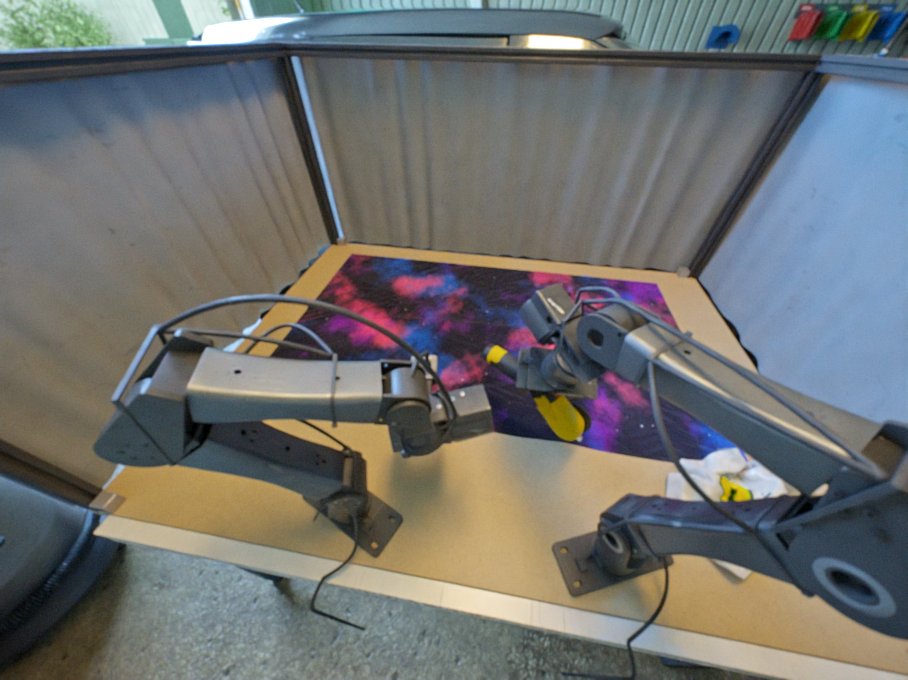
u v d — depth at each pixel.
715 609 0.487
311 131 1.052
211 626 1.047
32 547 0.927
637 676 0.978
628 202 1.046
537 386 0.515
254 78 0.854
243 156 0.836
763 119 0.849
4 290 0.459
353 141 1.052
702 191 0.995
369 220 1.239
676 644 0.461
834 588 0.228
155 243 0.653
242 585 1.125
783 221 0.828
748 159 0.917
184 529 0.559
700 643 0.462
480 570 0.519
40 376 0.507
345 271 1.153
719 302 1.029
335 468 0.458
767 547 0.271
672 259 1.155
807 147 0.781
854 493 0.200
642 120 0.894
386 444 0.674
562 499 0.599
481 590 0.502
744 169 0.936
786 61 0.749
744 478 0.608
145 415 0.269
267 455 0.380
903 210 0.582
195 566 1.163
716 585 0.509
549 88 0.881
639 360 0.317
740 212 0.988
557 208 1.103
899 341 0.566
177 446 0.305
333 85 0.952
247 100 0.838
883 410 0.575
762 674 0.454
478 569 0.520
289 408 0.313
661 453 0.667
